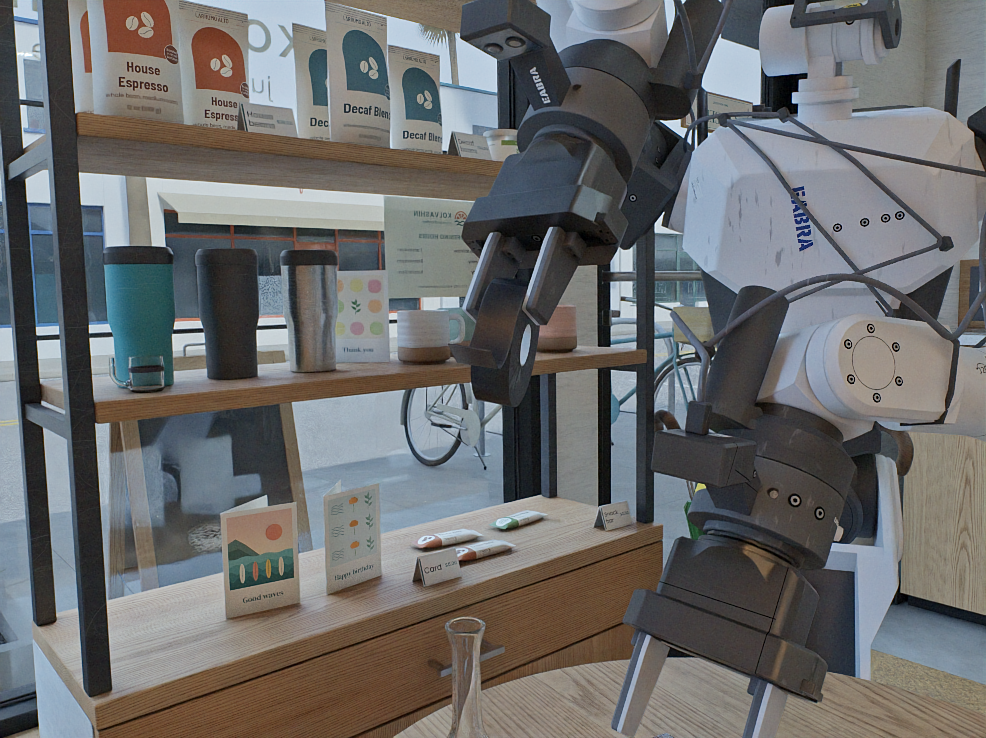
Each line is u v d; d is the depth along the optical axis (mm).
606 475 2059
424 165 1149
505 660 1284
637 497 1541
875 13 735
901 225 759
